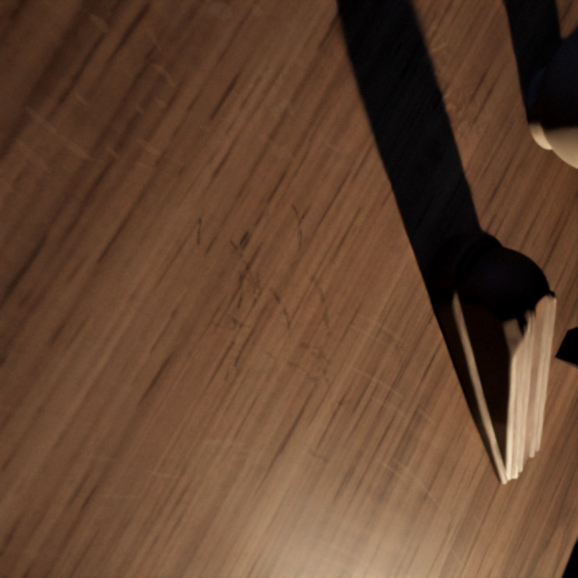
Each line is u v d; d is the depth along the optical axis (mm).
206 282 154
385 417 202
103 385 140
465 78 205
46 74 125
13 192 124
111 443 143
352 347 188
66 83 127
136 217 140
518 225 235
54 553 138
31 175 125
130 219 139
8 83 120
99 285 137
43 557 137
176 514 157
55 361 133
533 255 244
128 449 146
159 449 151
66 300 133
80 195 132
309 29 163
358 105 177
